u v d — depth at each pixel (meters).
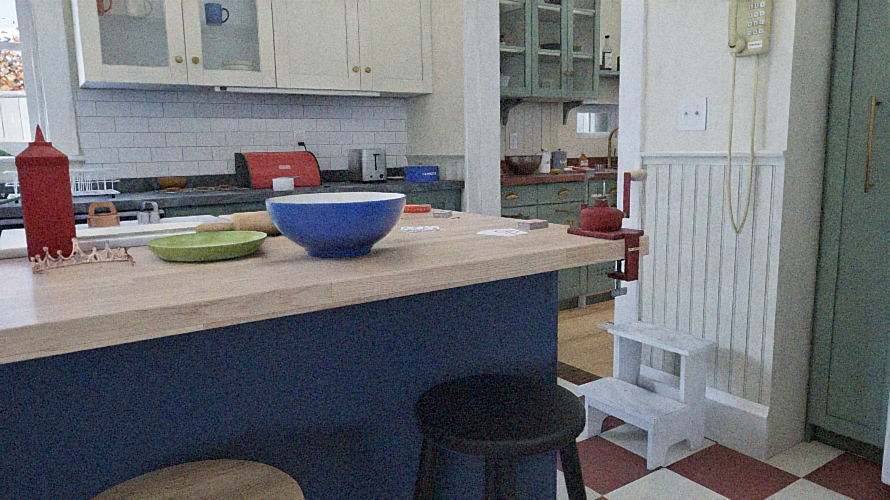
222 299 0.805
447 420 1.067
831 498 1.935
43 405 0.936
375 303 1.231
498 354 1.425
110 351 0.978
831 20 2.072
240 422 1.108
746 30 2.035
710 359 2.319
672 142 2.363
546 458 1.553
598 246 1.185
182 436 1.055
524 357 1.471
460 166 3.524
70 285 0.898
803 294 2.185
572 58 4.247
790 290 2.132
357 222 1.022
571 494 1.147
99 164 3.052
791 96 1.992
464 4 3.308
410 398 1.304
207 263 1.053
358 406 1.237
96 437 0.982
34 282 0.925
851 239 2.088
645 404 2.179
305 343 1.159
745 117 2.116
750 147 2.080
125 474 1.012
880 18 1.952
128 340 0.749
